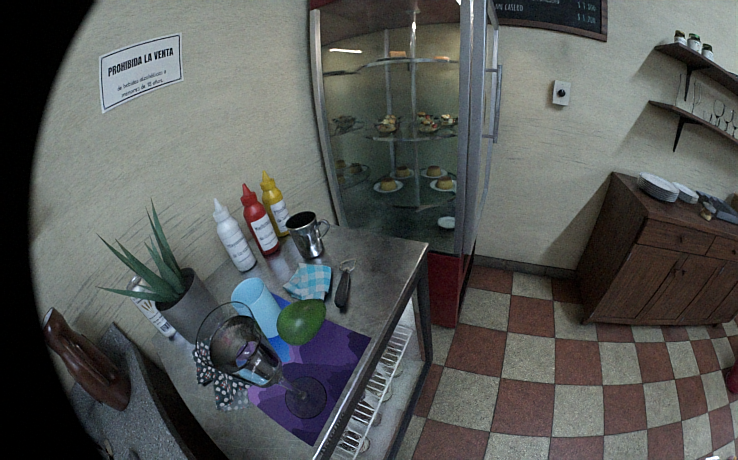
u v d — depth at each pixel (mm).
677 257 751
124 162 160
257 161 577
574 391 884
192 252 388
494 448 694
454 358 1116
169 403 144
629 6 561
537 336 1205
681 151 858
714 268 690
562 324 1257
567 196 1264
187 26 181
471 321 1320
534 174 1257
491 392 943
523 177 1286
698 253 694
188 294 245
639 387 793
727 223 640
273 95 561
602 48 764
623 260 877
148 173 234
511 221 1465
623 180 975
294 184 760
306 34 579
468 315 1358
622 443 559
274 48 486
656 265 820
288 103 633
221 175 459
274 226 553
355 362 309
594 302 1085
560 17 742
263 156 596
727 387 470
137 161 196
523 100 1054
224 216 380
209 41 269
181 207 346
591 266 1239
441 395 938
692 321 899
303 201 822
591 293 1154
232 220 404
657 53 644
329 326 361
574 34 776
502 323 1299
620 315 1046
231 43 337
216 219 367
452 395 938
